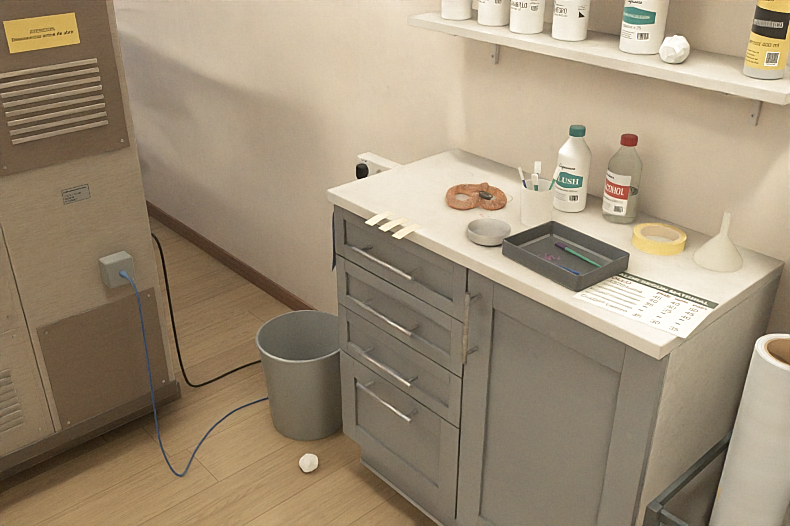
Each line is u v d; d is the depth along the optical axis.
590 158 1.703
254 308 3.123
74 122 1.907
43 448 2.165
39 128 1.852
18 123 1.816
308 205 2.796
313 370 2.272
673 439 1.468
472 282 1.602
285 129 2.752
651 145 1.681
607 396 1.433
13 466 2.172
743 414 1.253
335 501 2.195
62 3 1.792
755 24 1.311
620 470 1.456
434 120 2.165
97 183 2.004
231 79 2.922
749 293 1.464
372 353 1.991
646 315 1.357
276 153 2.848
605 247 1.533
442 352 1.755
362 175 2.384
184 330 2.981
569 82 1.788
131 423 2.496
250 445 2.403
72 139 1.918
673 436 1.463
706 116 1.567
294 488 2.240
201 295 3.216
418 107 2.197
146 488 2.241
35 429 2.130
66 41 1.827
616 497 1.486
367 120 2.388
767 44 1.303
